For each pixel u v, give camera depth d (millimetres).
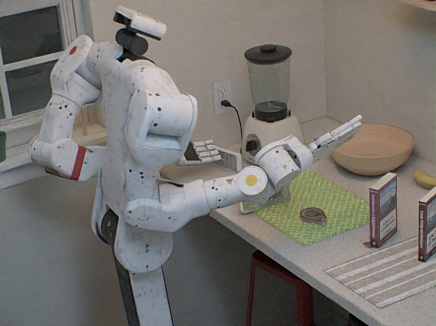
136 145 2306
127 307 2781
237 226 2804
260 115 3103
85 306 3250
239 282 3567
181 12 3083
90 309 3264
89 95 2683
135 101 2323
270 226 2776
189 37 3127
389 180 2589
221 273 3509
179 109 2313
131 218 2445
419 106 3069
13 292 3091
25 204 3014
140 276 2678
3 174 2927
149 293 2710
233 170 3136
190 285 3453
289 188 2891
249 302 3299
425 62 2988
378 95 3233
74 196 3095
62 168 2638
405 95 3113
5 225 3001
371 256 2573
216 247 3459
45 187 3031
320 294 3802
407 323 2289
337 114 3466
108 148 2601
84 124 3011
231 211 2880
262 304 3660
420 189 2918
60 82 2643
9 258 3045
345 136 2585
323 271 2531
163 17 3055
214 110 3263
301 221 2781
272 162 2470
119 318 3338
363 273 2499
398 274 2482
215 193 2467
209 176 3114
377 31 3145
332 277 2500
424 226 2479
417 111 3084
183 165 3026
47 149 2636
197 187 2477
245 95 3314
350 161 2970
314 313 3818
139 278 2678
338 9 3291
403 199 2867
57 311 3199
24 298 3119
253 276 3245
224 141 3329
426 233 2492
